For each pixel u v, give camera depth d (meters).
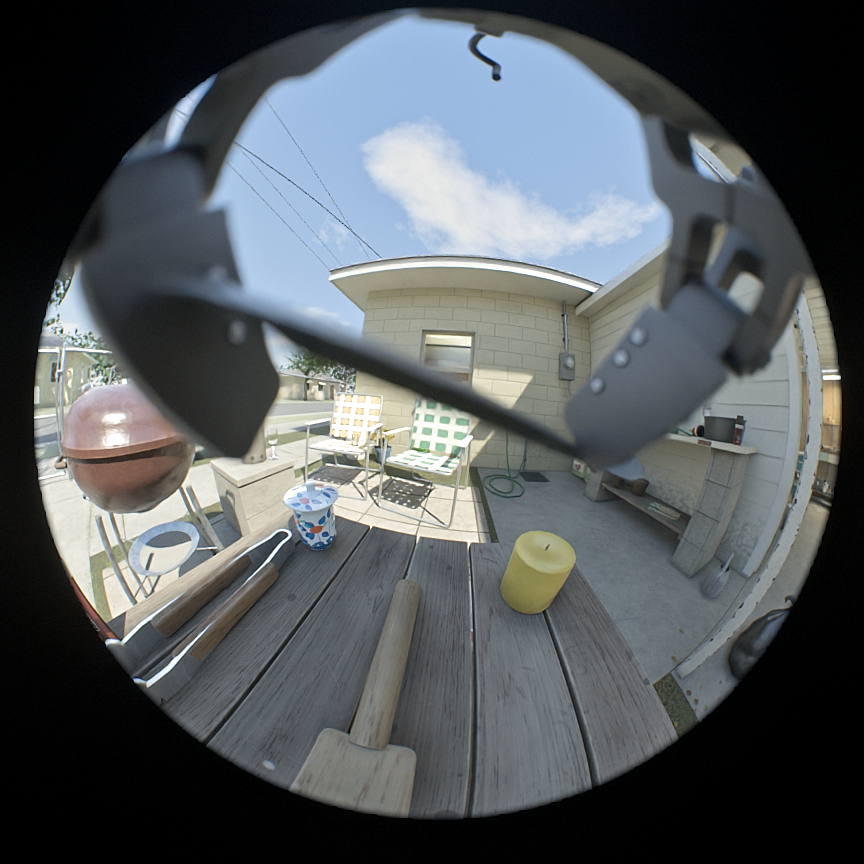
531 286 1.913
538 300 2.124
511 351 2.225
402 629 0.090
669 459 0.816
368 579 0.164
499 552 0.229
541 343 2.169
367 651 0.076
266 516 0.656
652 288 0.850
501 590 0.155
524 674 0.053
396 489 1.574
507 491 1.657
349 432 1.716
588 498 1.383
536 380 2.208
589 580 0.525
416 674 0.061
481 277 1.940
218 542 0.249
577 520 1.068
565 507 1.282
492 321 2.225
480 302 2.225
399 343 2.381
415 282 2.176
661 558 0.428
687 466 0.621
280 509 0.764
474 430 2.339
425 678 0.058
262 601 0.083
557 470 2.238
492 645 0.089
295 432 3.080
